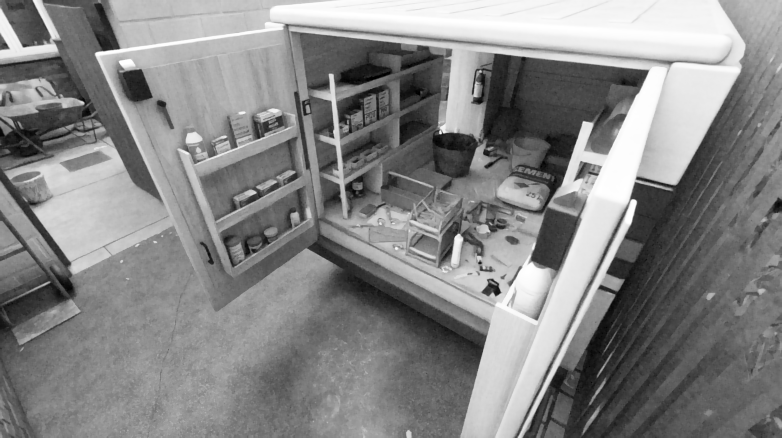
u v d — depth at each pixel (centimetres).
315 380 214.8
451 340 237.0
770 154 81.6
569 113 348.6
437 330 243.7
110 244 326.2
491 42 122.7
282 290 276.0
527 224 231.7
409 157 294.8
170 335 242.8
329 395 207.0
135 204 382.7
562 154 304.0
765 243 68.1
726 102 147.8
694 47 92.0
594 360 197.8
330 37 219.9
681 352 85.4
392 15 142.4
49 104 498.4
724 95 92.1
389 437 187.6
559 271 55.6
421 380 213.9
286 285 280.5
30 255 266.1
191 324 250.2
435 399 204.3
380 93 246.5
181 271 295.4
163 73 138.4
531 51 118.5
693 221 123.0
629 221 38.6
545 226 51.7
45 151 502.3
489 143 354.2
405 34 141.1
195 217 170.6
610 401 130.5
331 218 254.2
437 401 203.3
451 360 224.8
